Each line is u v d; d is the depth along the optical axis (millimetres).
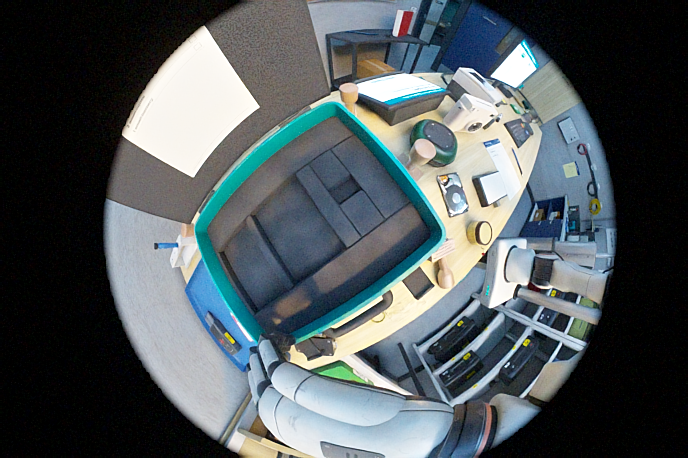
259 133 154
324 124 207
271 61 68
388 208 207
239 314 167
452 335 985
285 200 220
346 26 378
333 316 178
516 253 338
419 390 536
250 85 81
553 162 589
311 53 84
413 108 243
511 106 328
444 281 246
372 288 190
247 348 245
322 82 139
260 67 67
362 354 1095
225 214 195
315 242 220
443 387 690
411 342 1183
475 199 287
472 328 892
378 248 205
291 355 256
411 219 208
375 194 207
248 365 82
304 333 170
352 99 197
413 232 207
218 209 192
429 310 1200
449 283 241
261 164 201
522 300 744
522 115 329
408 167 241
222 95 64
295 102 147
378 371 920
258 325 189
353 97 192
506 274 365
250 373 71
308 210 221
